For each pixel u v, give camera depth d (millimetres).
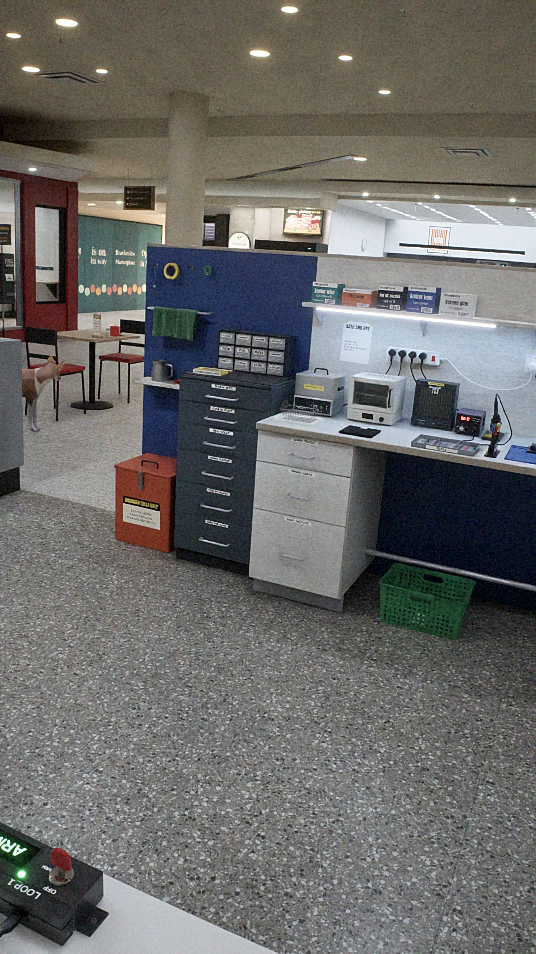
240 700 2669
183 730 2474
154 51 6563
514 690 2847
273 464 3301
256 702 2664
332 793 2219
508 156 9357
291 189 14314
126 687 2698
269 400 3420
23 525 4196
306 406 3498
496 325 3162
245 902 1805
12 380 4545
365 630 3255
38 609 3233
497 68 6299
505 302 3278
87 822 2031
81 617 3192
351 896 1844
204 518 3726
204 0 5148
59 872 670
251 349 3710
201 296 3915
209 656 2953
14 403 4598
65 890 658
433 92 7362
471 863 1973
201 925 671
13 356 4515
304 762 2354
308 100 8178
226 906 1790
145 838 1990
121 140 10363
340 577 3298
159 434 4233
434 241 18489
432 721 2616
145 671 2812
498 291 3280
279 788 2226
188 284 3930
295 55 6413
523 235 17603
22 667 2773
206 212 15505
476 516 3566
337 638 3168
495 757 2434
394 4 4961
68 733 2411
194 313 3872
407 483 3675
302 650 3050
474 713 2679
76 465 5438
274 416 3411
